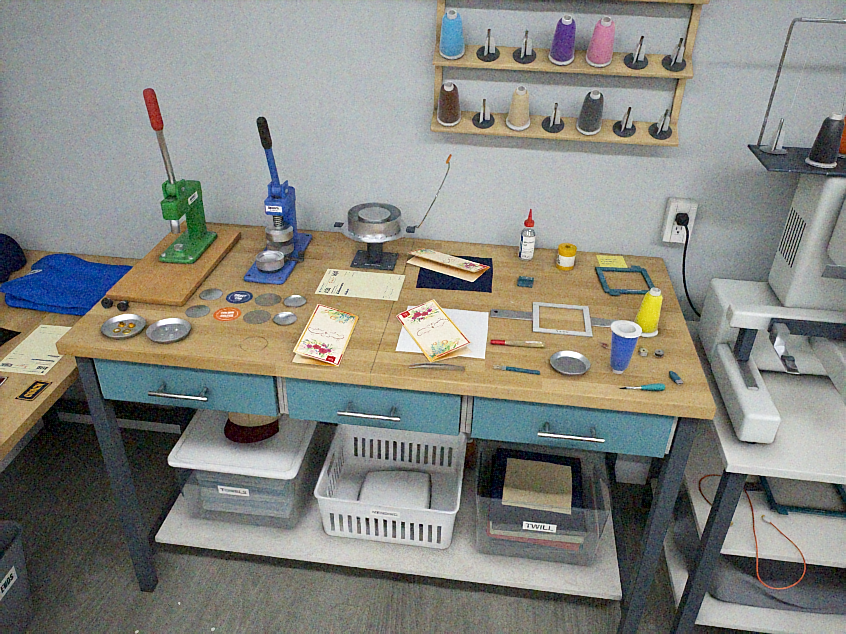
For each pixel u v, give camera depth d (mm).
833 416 1720
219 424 2121
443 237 2124
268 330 1659
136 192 2183
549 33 1793
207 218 2197
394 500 2147
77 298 1992
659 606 2082
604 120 1862
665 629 2018
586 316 1741
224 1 1857
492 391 1501
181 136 2068
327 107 1966
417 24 1823
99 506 2362
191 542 2046
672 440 1558
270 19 1865
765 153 1663
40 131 2119
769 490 1899
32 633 1960
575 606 2076
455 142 1969
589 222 2038
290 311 1735
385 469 2314
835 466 1569
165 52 1947
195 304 1753
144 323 1653
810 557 1726
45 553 2193
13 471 2491
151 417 2570
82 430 2684
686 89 1818
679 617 1890
